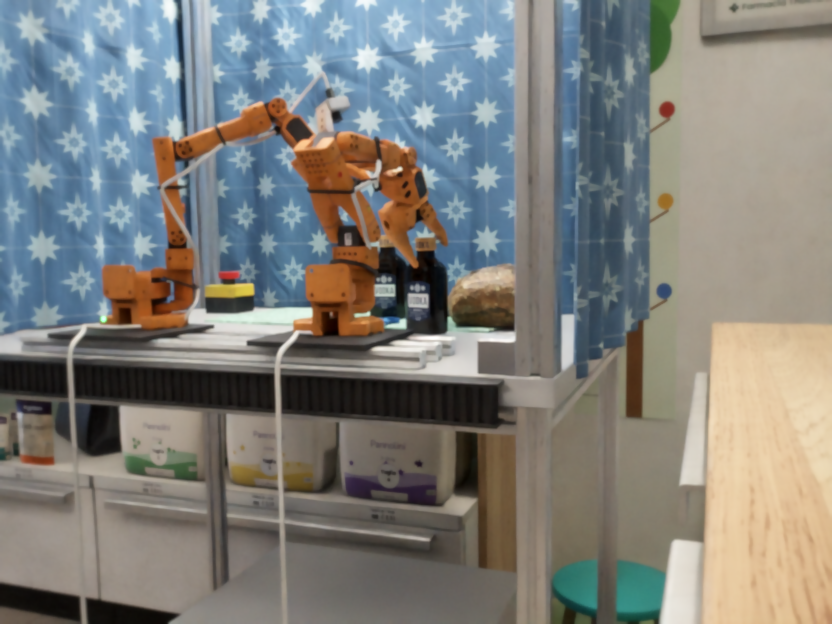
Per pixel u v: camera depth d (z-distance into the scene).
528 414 0.813
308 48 1.591
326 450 1.818
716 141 1.820
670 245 1.873
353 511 1.728
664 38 1.834
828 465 0.298
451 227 1.514
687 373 1.890
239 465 1.856
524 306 0.789
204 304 1.662
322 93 1.583
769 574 0.203
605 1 0.939
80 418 2.174
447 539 1.664
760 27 1.756
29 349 1.035
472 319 1.206
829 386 0.451
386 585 1.235
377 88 1.546
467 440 1.849
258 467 1.838
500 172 1.473
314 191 0.963
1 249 1.231
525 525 0.820
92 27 1.418
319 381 0.846
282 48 1.600
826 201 1.755
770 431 0.350
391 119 1.538
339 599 1.189
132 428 1.948
